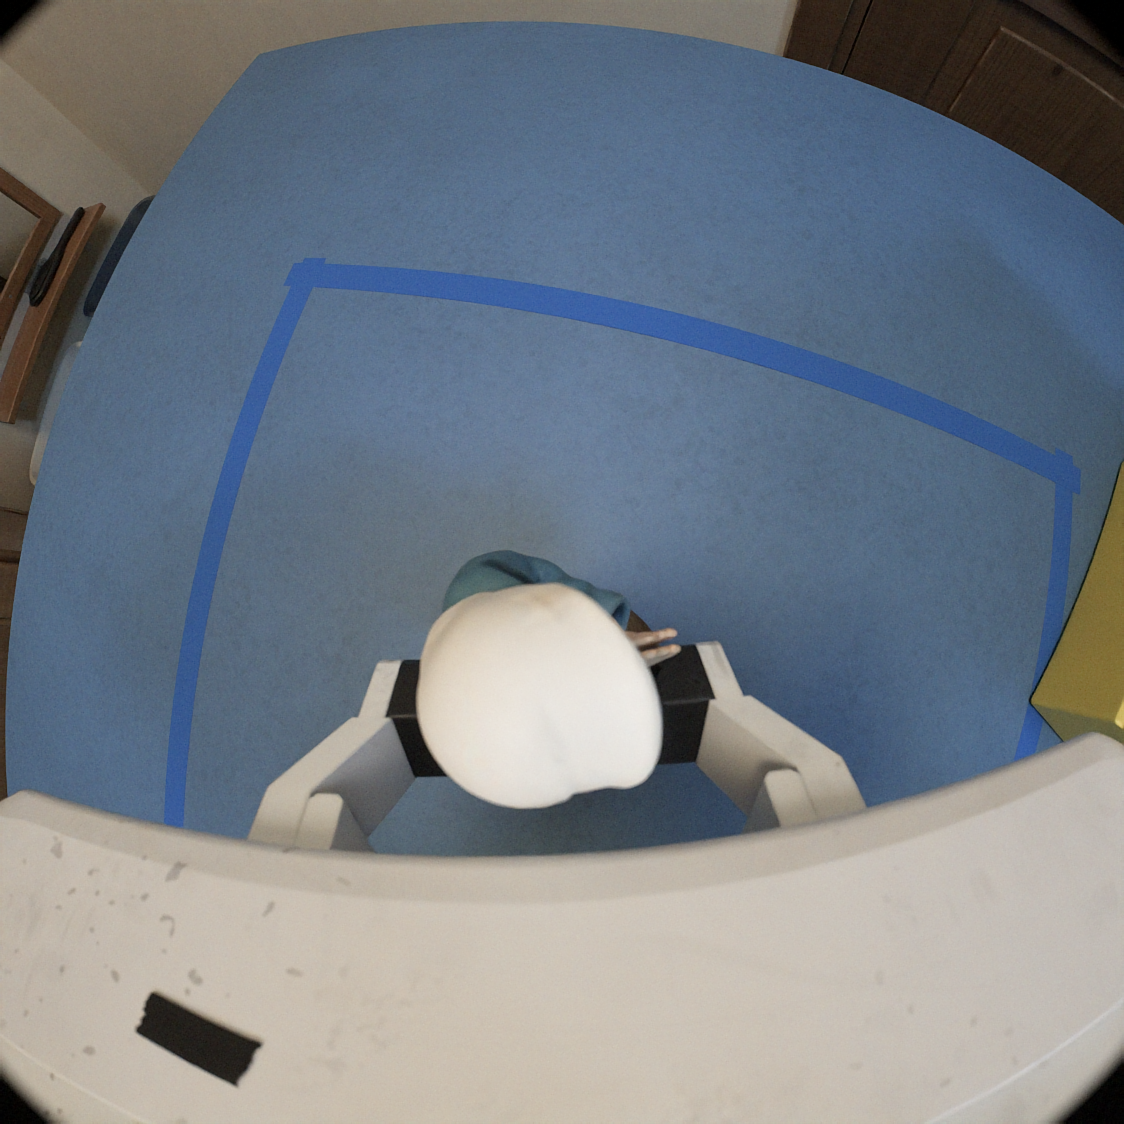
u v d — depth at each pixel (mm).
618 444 263
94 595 288
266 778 264
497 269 279
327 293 289
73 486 299
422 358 278
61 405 310
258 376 288
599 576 258
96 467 298
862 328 257
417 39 314
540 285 275
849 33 341
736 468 257
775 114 276
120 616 284
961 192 258
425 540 268
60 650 289
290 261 295
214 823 265
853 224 263
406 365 278
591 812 248
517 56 300
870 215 263
